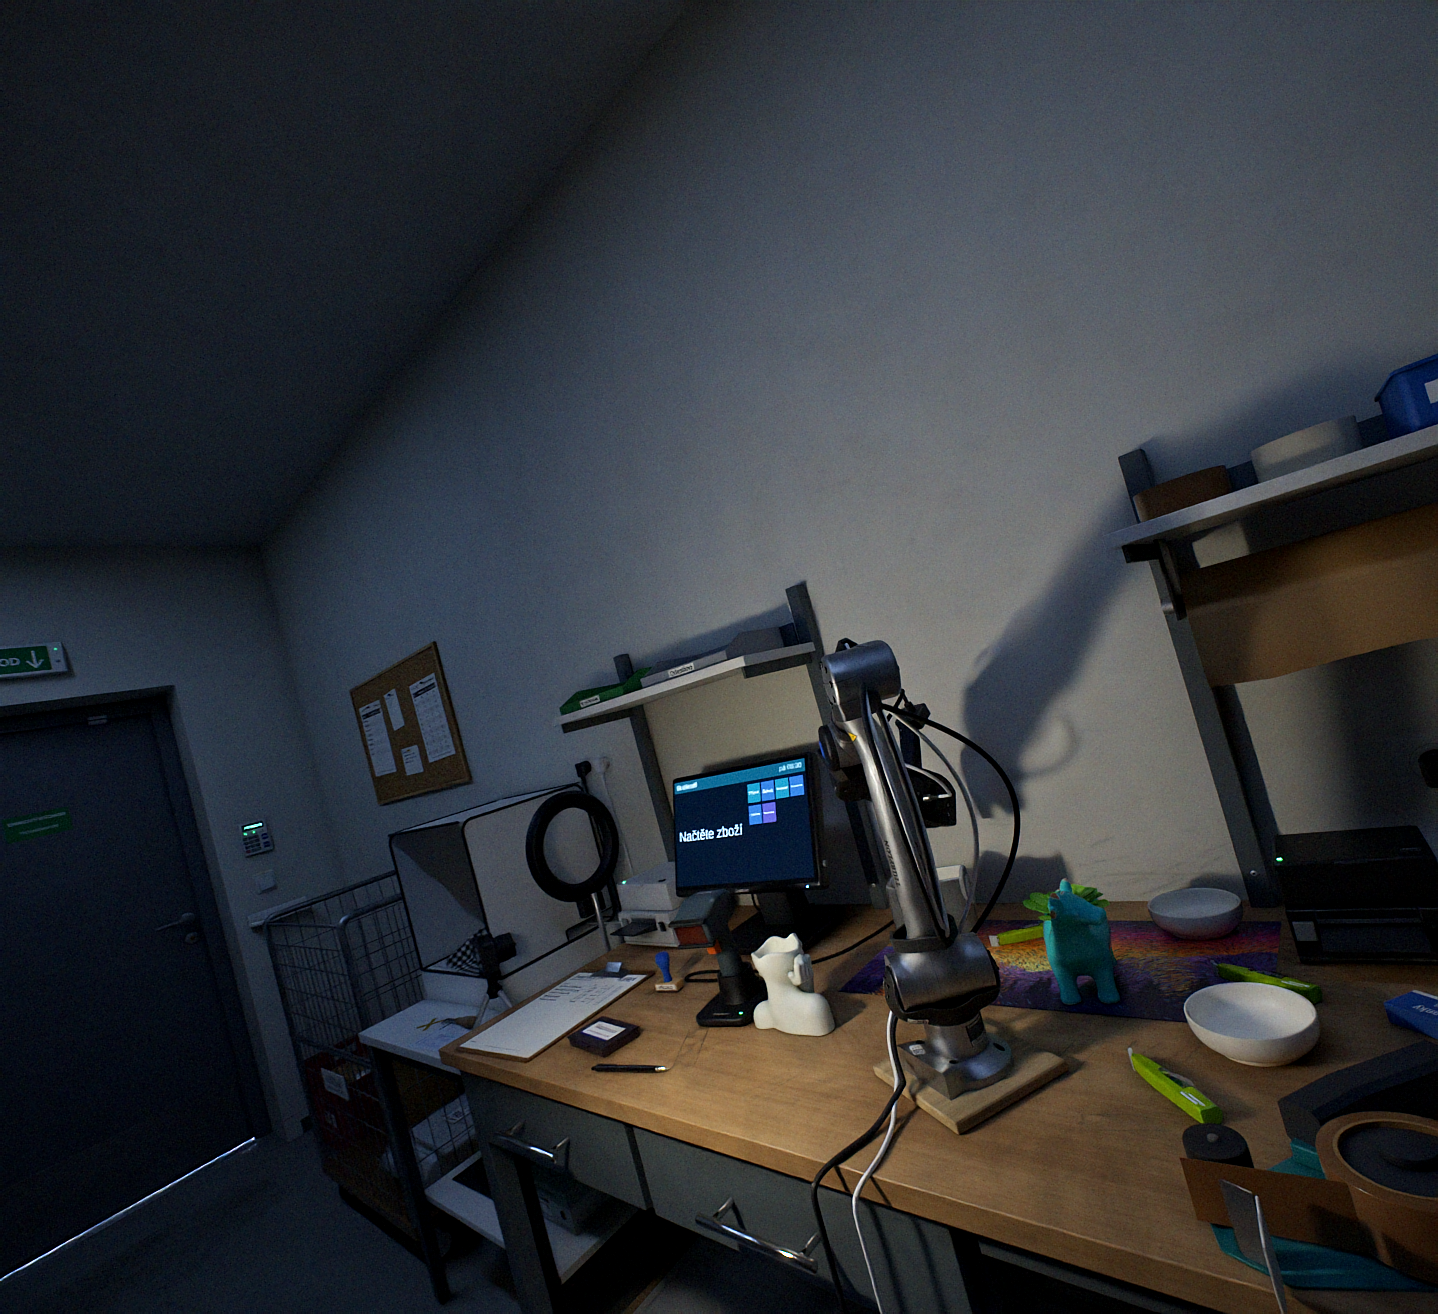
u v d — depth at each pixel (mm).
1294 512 921
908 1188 647
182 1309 2111
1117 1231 542
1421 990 721
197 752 3104
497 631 2198
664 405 1604
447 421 2200
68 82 1242
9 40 1158
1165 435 999
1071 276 1044
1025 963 1006
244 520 3147
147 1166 2883
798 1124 782
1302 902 820
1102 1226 550
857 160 1227
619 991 1324
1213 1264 496
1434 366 660
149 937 3045
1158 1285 514
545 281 1803
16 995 2727
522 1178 1430
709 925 1053
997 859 1257
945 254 1156
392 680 2707
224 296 1826
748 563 1518
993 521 1171
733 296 1437
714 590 1592
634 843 1918
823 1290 1322
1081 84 1000
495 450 2057
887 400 1259
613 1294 1720
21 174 1378
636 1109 911
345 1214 2373
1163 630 1037
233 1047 3147
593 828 2001
